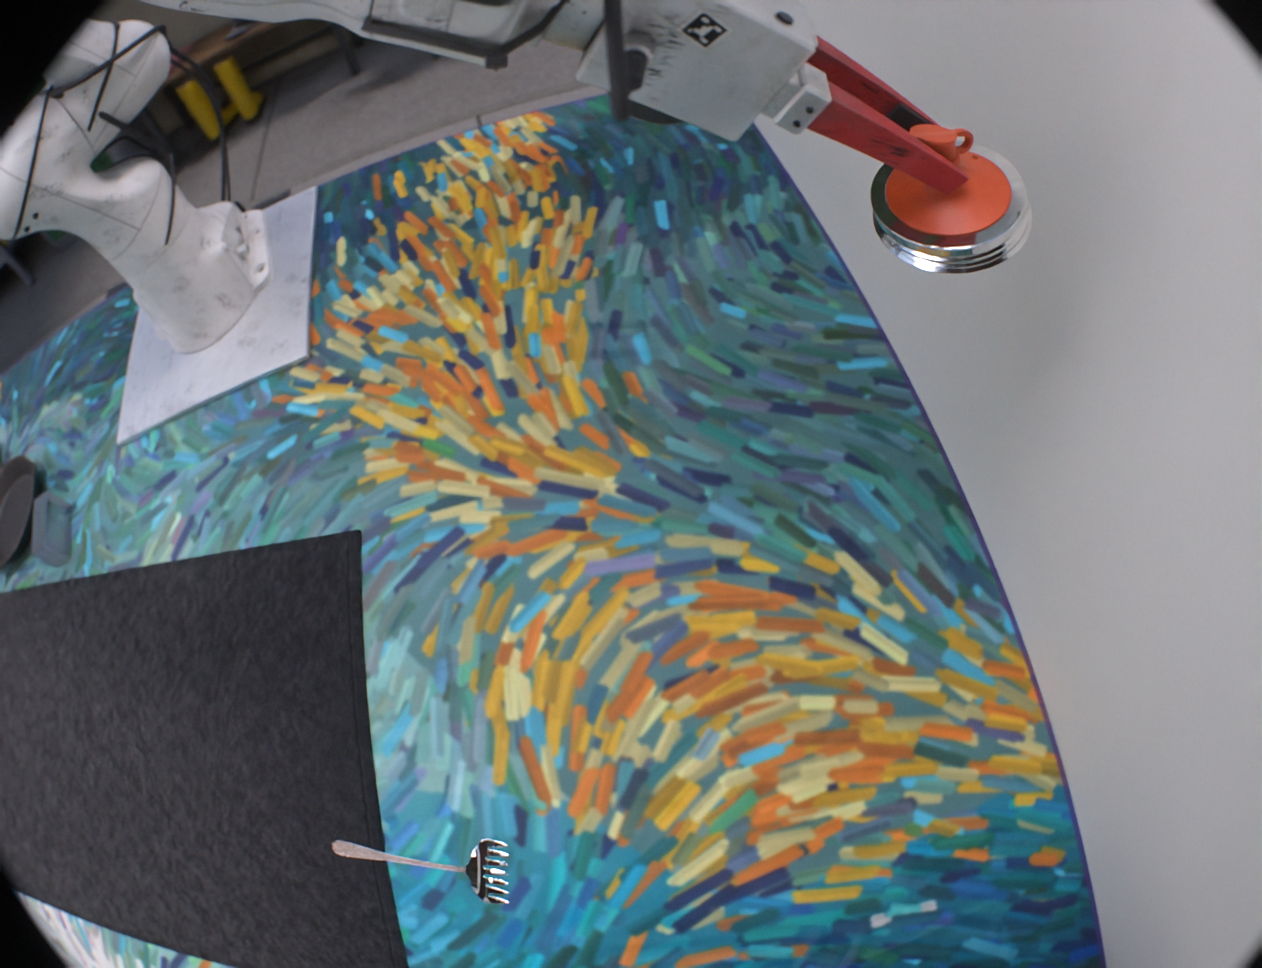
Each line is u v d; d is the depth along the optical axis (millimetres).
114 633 525
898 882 430
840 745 473
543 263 648
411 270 659
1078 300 319
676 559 532
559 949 425
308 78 2205
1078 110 250
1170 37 164
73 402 648
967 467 520
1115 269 278
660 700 494
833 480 549
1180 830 293
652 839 456
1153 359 272
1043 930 398
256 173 1966
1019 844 430
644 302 622
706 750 478
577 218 669
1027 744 459
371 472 575
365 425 593
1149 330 268
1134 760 348
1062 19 222
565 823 463
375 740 490
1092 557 373
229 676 507
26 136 295
